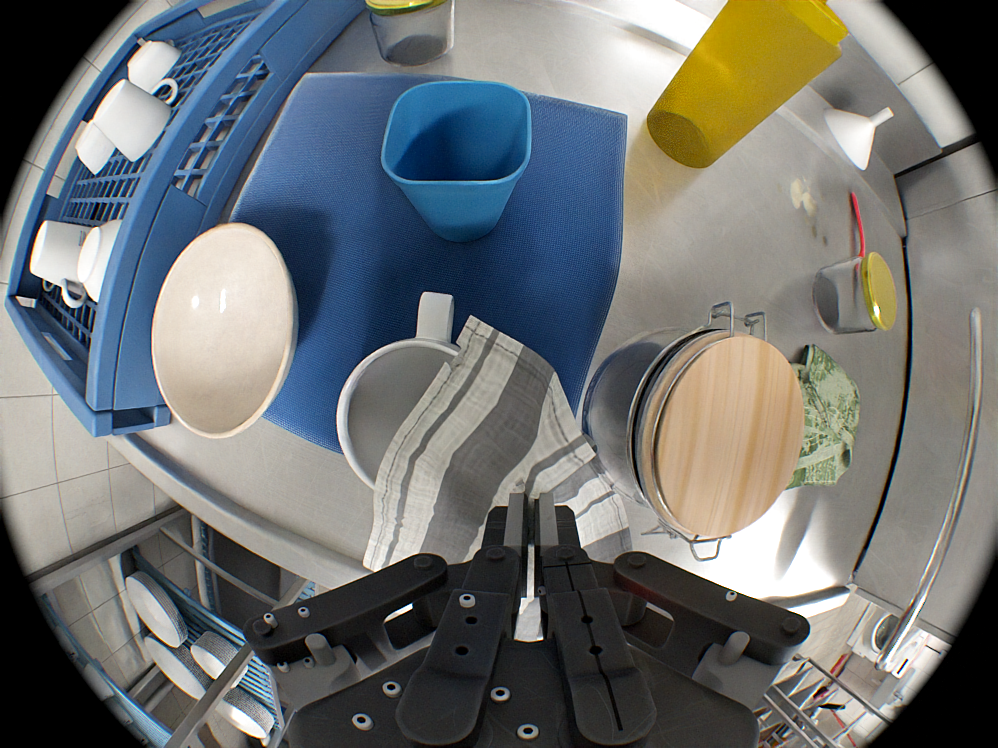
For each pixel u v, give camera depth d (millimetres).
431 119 166
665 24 239
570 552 90
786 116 262
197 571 844
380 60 235
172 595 491
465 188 143
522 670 53
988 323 113
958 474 135
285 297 204
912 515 207
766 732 636
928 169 189
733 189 257
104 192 197
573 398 242
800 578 262
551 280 242
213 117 206
